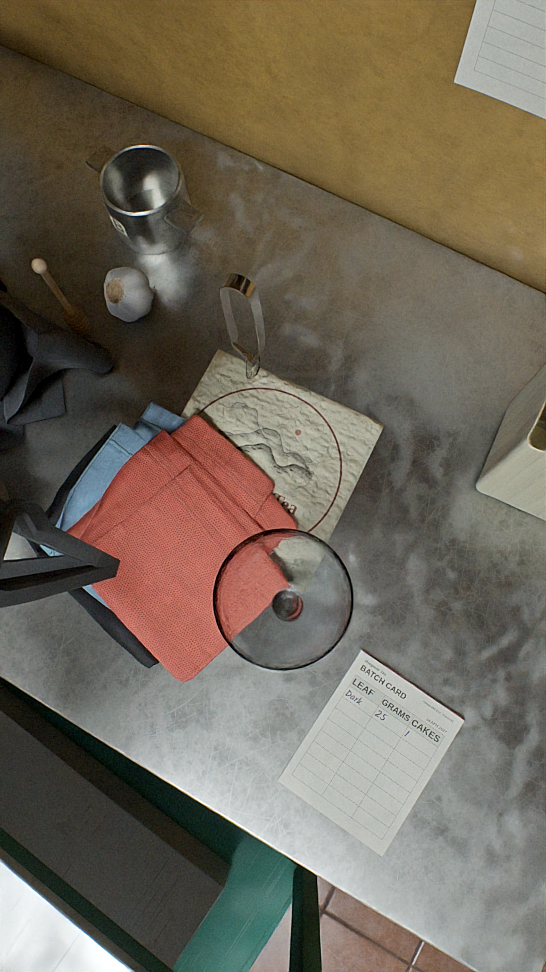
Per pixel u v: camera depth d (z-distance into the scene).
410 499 0.561
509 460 0.466
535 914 0.483
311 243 0.622
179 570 0.527
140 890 0.940
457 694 0.522
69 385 0.592
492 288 0.607
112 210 0.568
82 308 0.610
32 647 0.537
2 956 0.506
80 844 0.957
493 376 0.586
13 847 0.553
